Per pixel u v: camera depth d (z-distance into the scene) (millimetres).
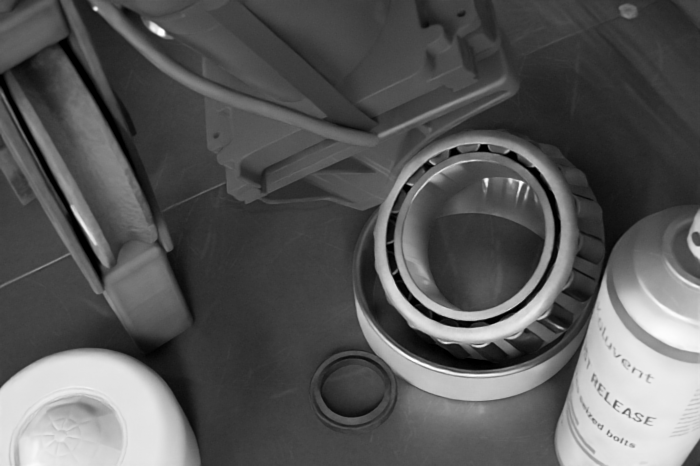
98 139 339
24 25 307
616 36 587
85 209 344
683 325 299
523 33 593
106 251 367
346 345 486
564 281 420
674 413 341
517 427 457
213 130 301
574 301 438
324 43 252
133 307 453
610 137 544
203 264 518
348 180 349
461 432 458
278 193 323
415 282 454
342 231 523
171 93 587
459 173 463
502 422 459
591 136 545
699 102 554
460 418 461
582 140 544
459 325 446
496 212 518
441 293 483
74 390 433
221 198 541
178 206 540
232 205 538
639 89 562
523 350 449
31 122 328
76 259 402
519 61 580
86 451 410
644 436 363
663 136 542
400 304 454
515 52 584
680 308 298
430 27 253
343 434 462
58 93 336
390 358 464
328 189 354
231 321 499
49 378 437
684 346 303
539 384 465
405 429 461
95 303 511
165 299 464
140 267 434
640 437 364
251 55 249
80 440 411
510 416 460
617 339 325
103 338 499
